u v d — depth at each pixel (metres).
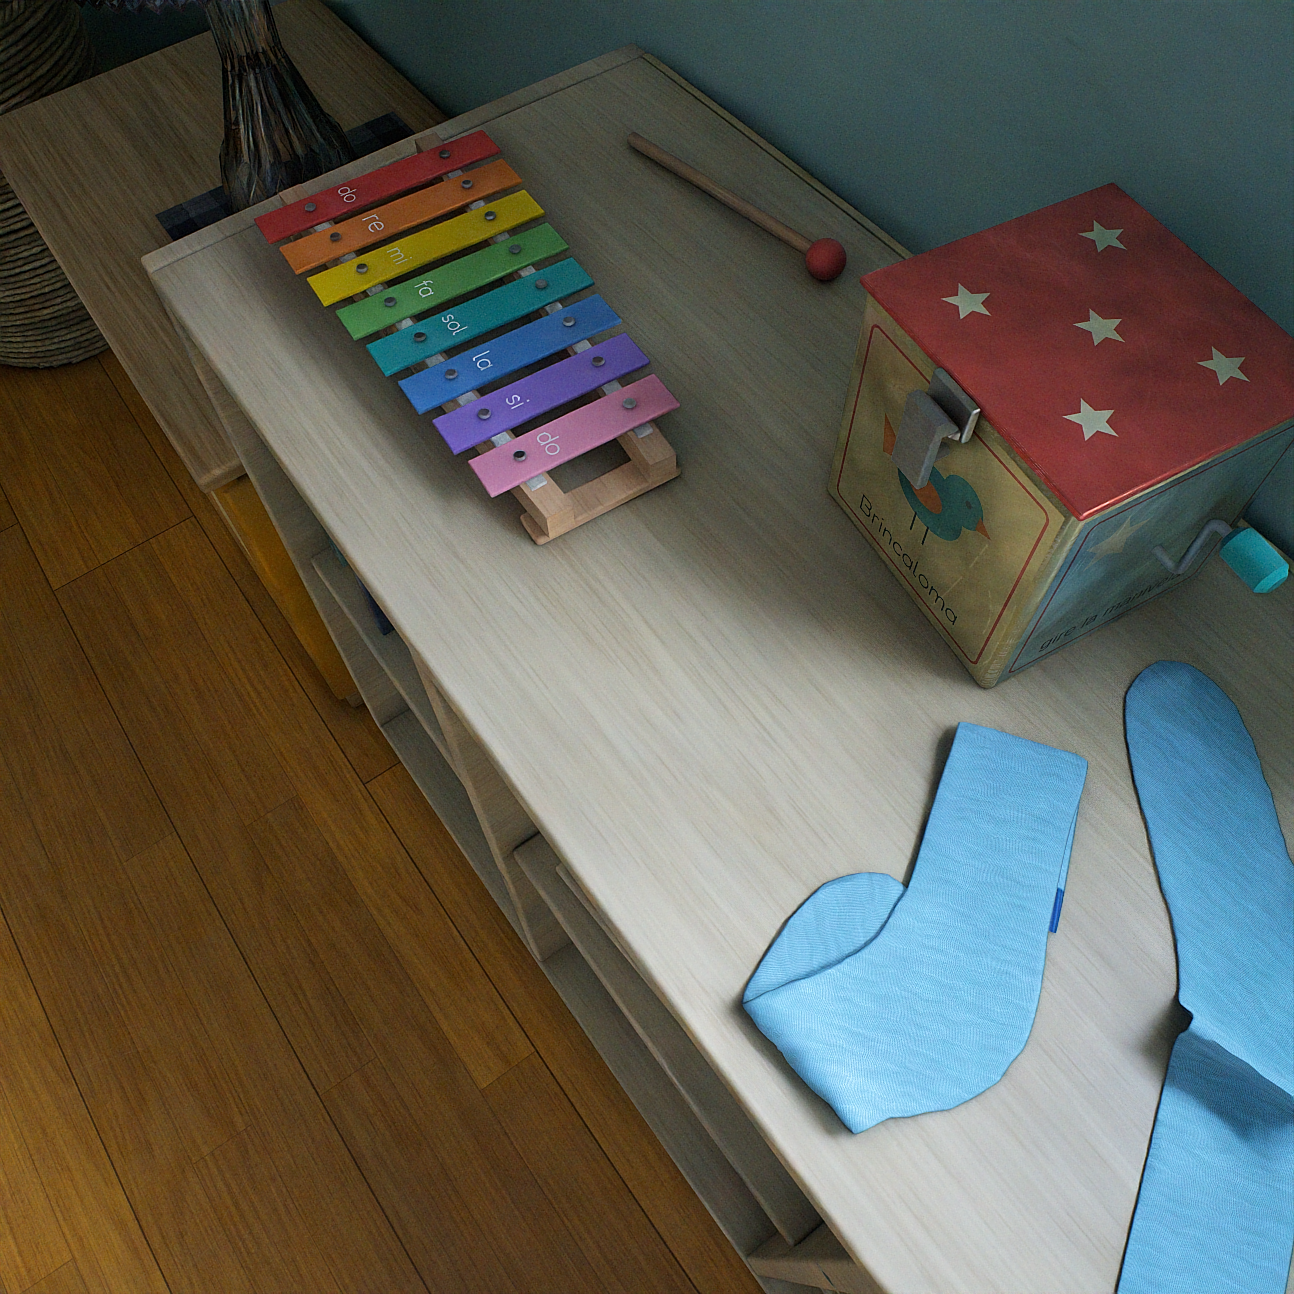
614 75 0.698
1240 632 0.478
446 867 1.112
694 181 0.629
